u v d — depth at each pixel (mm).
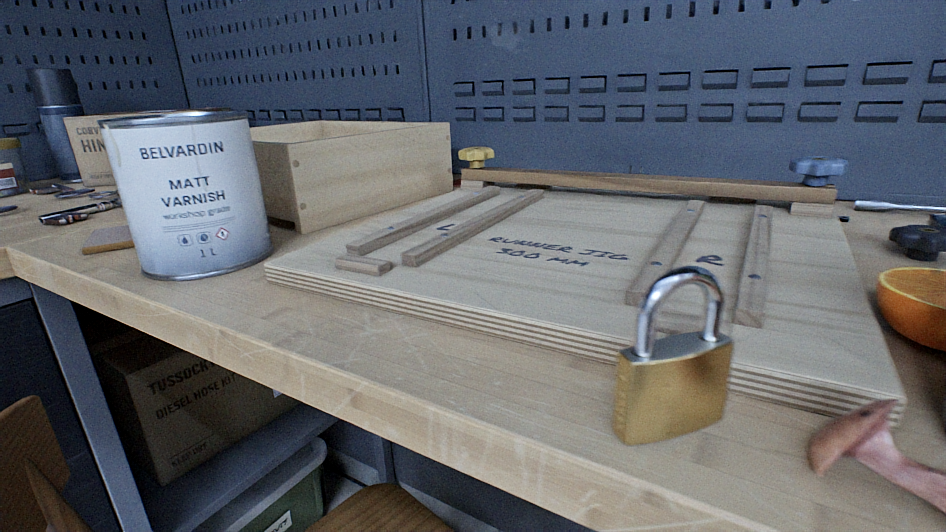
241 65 1040
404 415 253
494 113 754
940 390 233
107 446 666
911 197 529
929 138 507
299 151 508
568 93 690
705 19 577
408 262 369
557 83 688
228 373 972
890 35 498
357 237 448
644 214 479
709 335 205
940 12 475
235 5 992
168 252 405
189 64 1135
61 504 497
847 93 530
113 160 390
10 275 545
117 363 861
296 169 509
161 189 388
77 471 641
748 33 560
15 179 825
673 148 640
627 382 199
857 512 172
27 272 519
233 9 999
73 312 610
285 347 299
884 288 267
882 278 277
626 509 195
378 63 849
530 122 734
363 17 835
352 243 398
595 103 675
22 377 578
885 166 532
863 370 220
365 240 404
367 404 267
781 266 339
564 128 709
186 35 1107
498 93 744
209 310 355
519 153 759
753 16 552
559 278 336
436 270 361
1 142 799
